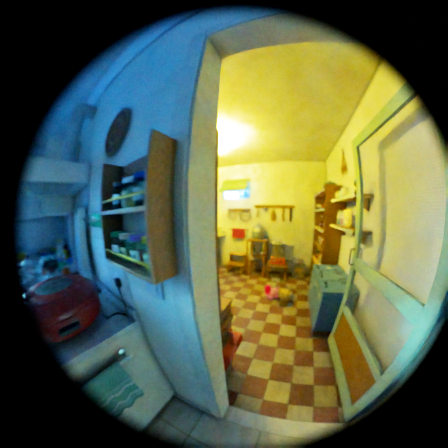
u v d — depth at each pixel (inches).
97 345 11.35
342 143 60.17
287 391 27.05
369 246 40.53
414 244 18.22
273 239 127.45
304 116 50.86
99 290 19.20
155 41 12.77
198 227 14.02
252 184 128.11
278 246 113.18
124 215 16.89
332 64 20.13
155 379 19.75
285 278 110.91
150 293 16.09
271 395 26.43
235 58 23.85
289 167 114.71
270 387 29.44
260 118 57.12
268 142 83.39
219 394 18.25
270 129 66.95
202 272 14.87
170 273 12.48
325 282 52.56
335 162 77.91
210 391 16.42
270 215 125.94
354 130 42.94
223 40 10.06
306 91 34.82
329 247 76.30
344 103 35.12
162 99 12.62
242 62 25.38
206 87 12.04
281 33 8.34
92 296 15.38
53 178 14.85
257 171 124.96
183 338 15.73
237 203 135.24
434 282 8.80
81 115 19.97
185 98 11.09
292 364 37.69
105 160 19.08
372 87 20.87
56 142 20.82
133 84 15.24
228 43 10.65
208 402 18.14
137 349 18.22
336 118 46.25
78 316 11.21
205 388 16.71
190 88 10.76
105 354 12.22
